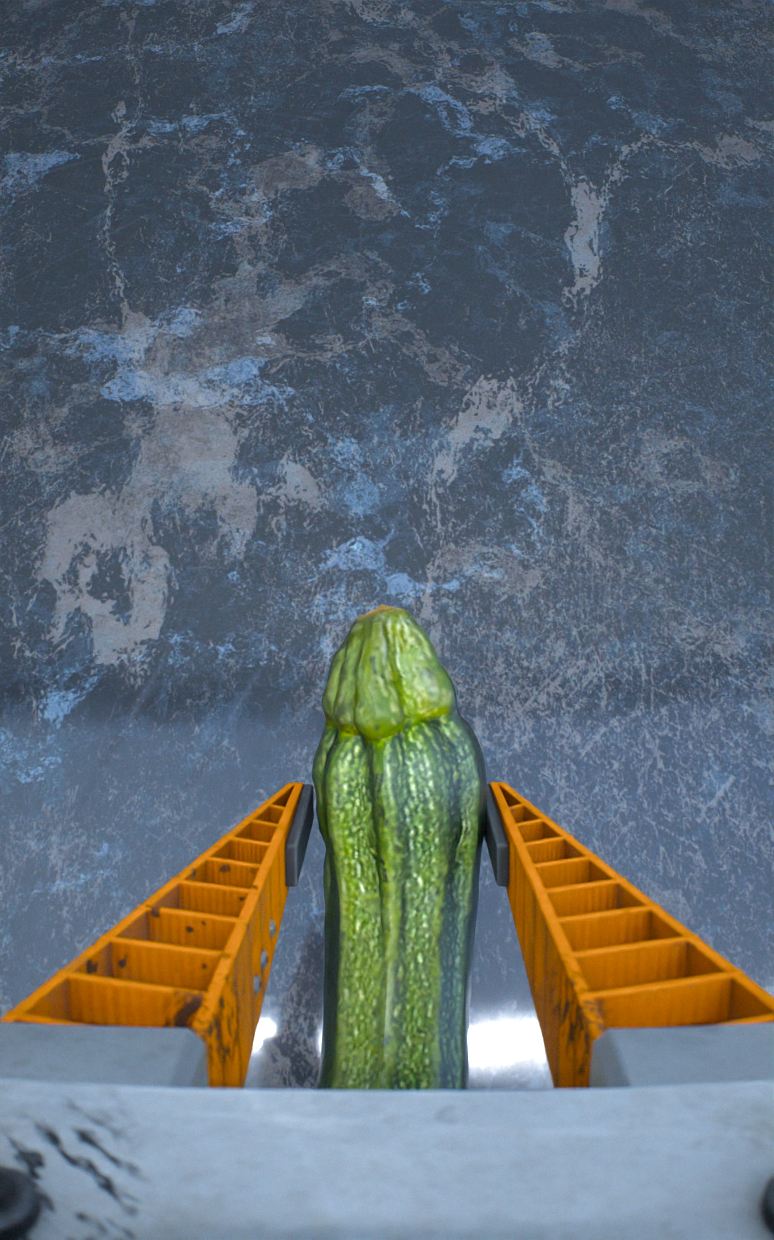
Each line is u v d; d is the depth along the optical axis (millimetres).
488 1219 53
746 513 329
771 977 264
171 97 416
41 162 397
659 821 282
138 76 423
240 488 328
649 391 351
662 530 325
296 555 317
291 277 370
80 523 320
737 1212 52
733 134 418
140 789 282
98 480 328
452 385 350
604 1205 53
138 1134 60
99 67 427
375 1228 52
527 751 290
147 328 357
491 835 161
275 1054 252
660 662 304
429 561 318
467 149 405
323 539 320
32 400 342
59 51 433
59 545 316
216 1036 94
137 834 276
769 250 385
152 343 354
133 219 382
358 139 406
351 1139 60
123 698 294
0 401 341
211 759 286
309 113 413
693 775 289
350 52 434
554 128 413
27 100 416
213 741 289
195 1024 90
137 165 396
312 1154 59
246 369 350
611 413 346
